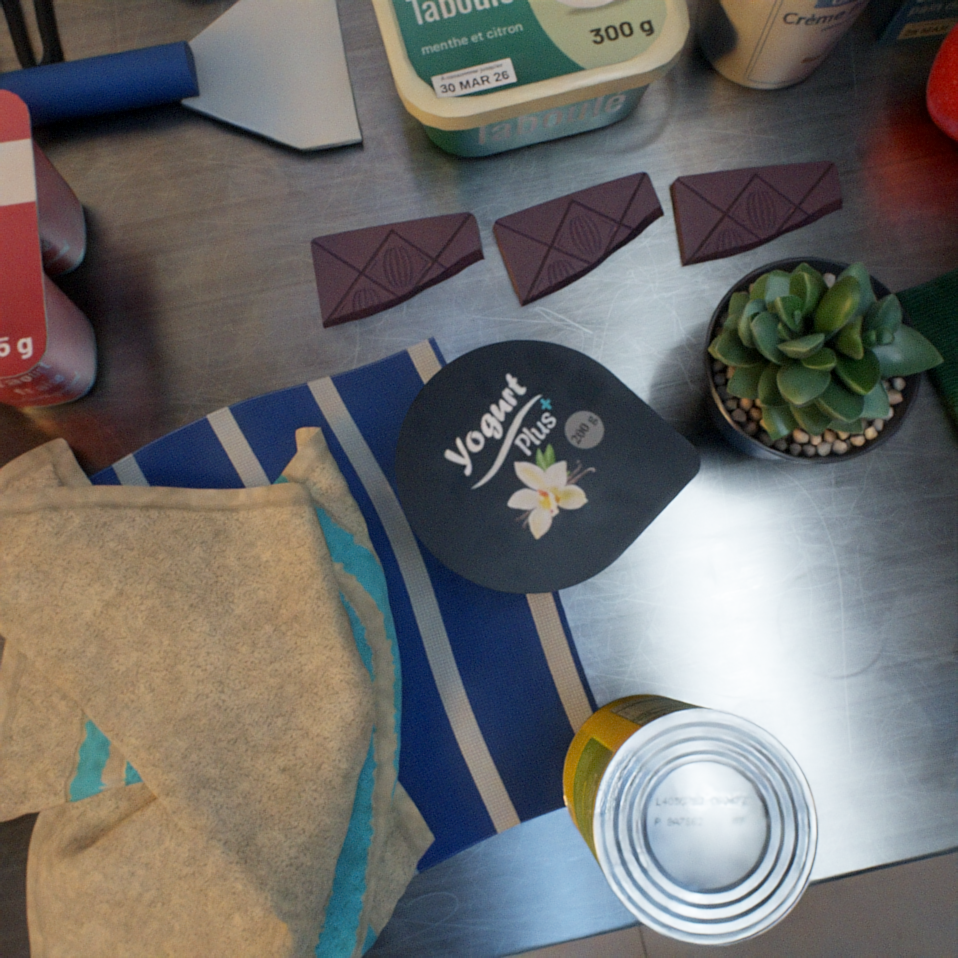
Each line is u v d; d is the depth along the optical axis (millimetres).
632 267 442
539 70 398
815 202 441
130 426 428
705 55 457
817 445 370
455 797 398
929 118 455
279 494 407
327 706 378
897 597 414
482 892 393
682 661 409
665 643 411
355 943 372
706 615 413
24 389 392
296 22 455
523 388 368
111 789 396
